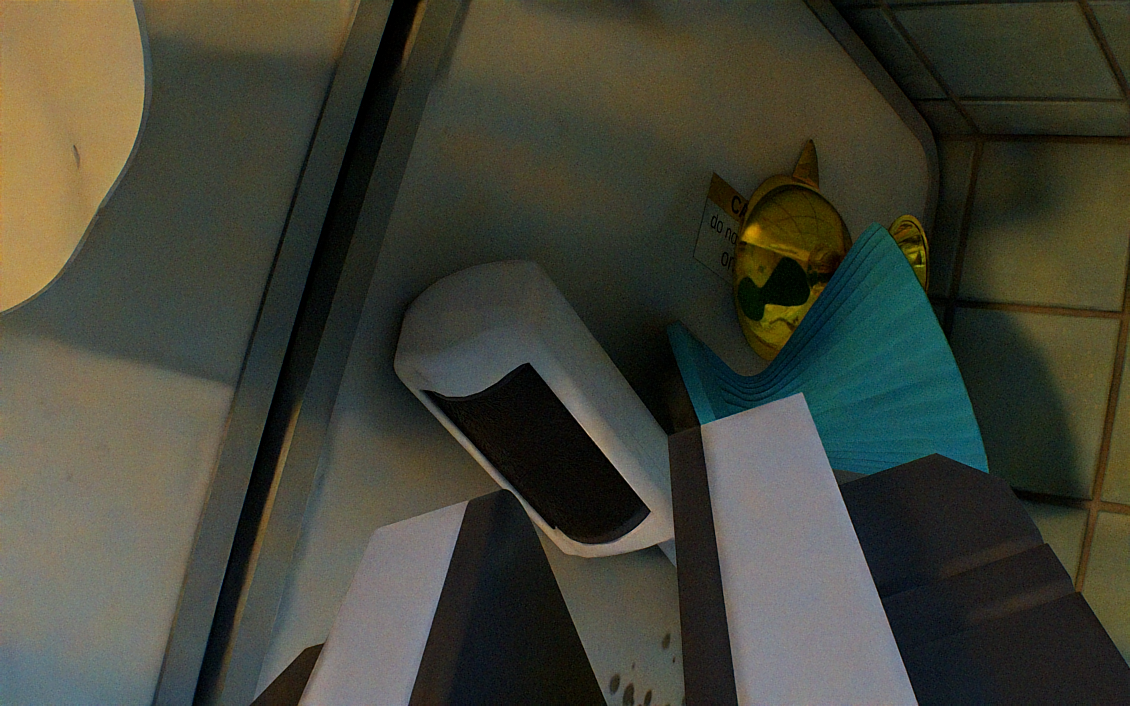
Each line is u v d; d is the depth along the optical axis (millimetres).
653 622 568
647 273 541
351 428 418
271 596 395
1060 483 690
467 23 443
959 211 775
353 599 56
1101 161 729
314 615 412
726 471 55
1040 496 698
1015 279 741
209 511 373
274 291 386
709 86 566
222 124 367
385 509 434
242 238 377
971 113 753
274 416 404
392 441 434
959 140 792
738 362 604
